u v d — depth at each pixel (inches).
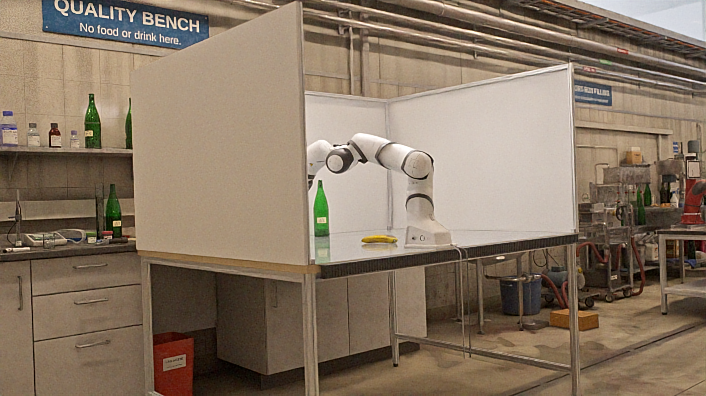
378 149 100.96
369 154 101.84
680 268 276.47
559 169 124.86
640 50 312.04
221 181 92.48
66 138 138.39
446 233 98.48
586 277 246.22
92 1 142.27
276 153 81.83
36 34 134.90
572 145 121.80
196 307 154.22
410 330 168.93
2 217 128.24
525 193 130.79
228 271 92.92
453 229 145.31
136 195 115.41
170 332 141.76
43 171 135.26
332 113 148.28
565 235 116.72
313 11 182.60
